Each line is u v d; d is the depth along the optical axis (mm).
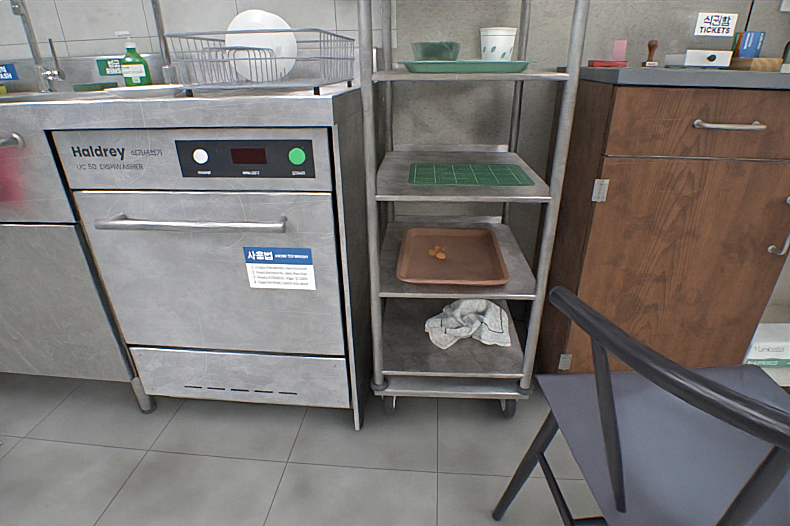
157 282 993
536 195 888
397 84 1347
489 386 1135
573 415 643
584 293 1080
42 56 1379
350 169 948
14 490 996
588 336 1136
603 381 428
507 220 1404
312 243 915
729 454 583
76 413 1235
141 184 885
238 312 1012
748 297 1049
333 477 1048
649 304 1080
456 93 1345
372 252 949
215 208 897
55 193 901
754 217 958
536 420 1213
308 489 1017
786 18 1174
